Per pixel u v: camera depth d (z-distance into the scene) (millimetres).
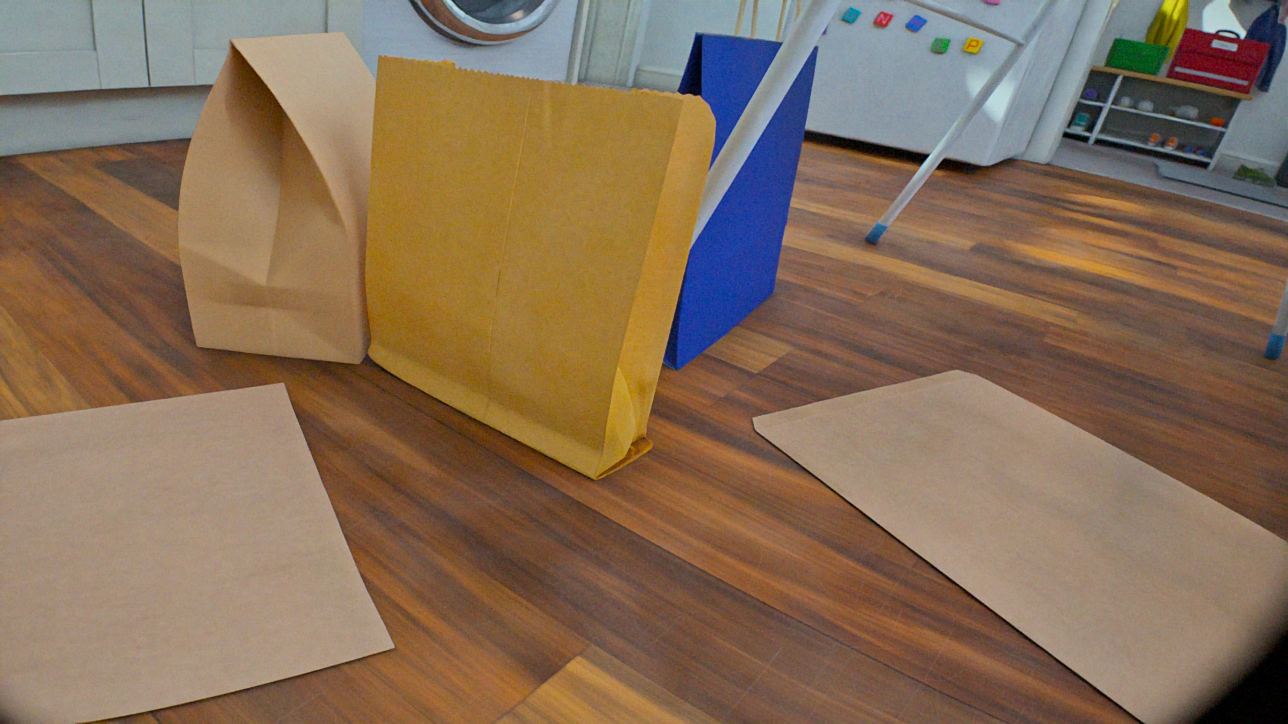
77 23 898
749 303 671
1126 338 727
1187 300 893
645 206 327
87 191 824
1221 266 1113
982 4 1483
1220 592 344
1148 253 1128
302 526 343
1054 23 1543
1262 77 2709
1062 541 386
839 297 750
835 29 1702
